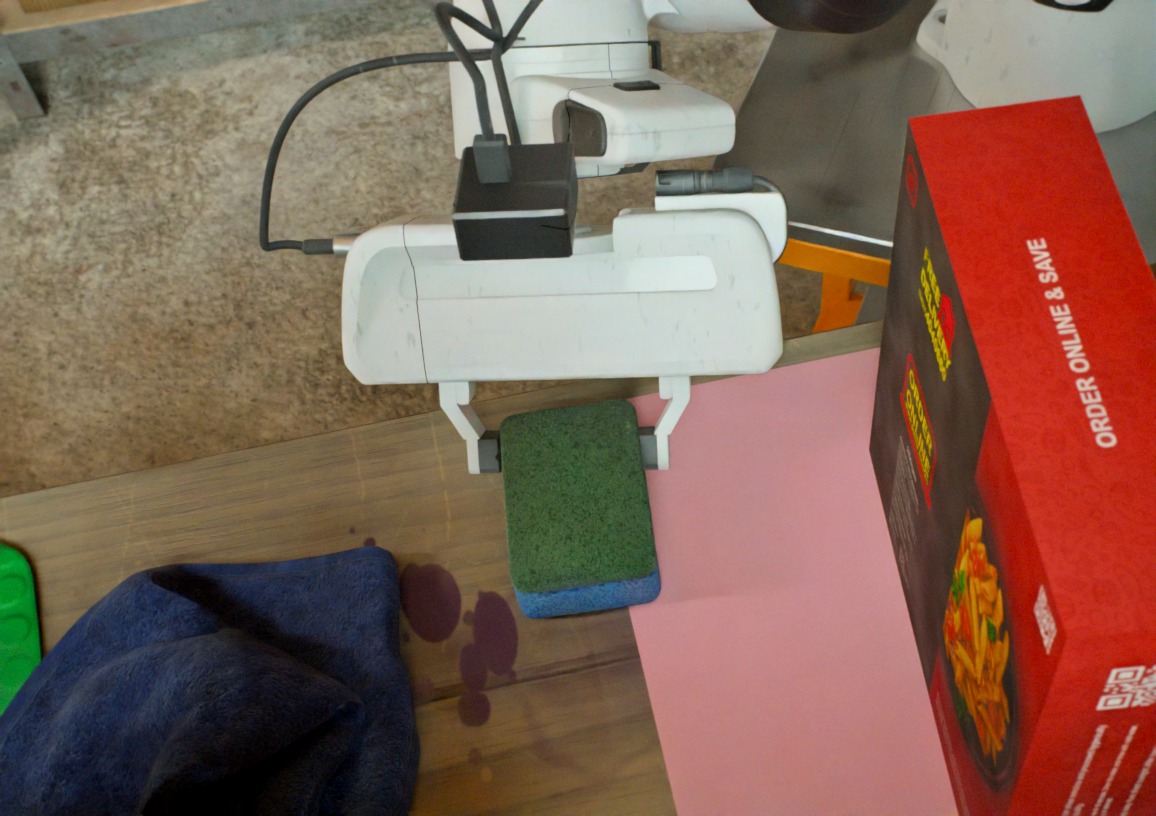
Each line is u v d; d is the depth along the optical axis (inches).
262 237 27.52
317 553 28.30
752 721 25.52
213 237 77.35
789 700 25.68
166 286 75.61
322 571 27.74
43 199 79.90
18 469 69.62
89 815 24.84
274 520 28.82
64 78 85.43
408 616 27.28
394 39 85.31
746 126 39.47
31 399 72.00
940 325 21.19
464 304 26.96
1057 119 21.53
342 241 27.41
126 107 83.66
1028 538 17.89
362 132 81.08
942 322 21.04
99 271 76.56
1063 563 17.38
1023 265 20.02
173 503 29.25
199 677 25.12
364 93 82.88
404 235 26.42
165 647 26.03
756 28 26.57
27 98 82.55
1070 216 20.45
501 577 27.66
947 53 39.81
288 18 87.09
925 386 22.67
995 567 19.68
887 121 39.13
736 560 27.37
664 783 25.07
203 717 24.46
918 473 24.00
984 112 21.74
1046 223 20.41
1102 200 20.57
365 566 27.44
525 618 27.11
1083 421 18.49
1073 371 18.95
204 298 74.94
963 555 21.48
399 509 28.73
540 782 25.26
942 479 22.26
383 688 25.77
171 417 70.69
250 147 81.06
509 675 26.41
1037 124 21.51
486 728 25.91
